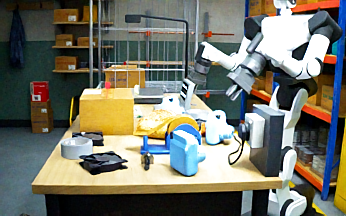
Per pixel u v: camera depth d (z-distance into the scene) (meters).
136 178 1.034
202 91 4.898
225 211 1.111
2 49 4.685
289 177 1.931
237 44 5.050
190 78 2.087
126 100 1.462
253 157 1.163
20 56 4.581
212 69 5.076
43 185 0.962
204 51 2.029
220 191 1.025
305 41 1.754
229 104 5.201
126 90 1.690
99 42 3.257
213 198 1.098
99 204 1.059
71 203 1.049
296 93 1.902
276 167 1.053
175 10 4.864
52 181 0.986
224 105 5.195
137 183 0.999
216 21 4.955
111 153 1.176
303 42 1.753
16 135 4.493
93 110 1.447
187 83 1.902
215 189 1.022
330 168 2.762
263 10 4.419
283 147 1.931
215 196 1.097
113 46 4.860
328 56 2.755
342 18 2.541
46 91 4.561
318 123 3.893
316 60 1.590
